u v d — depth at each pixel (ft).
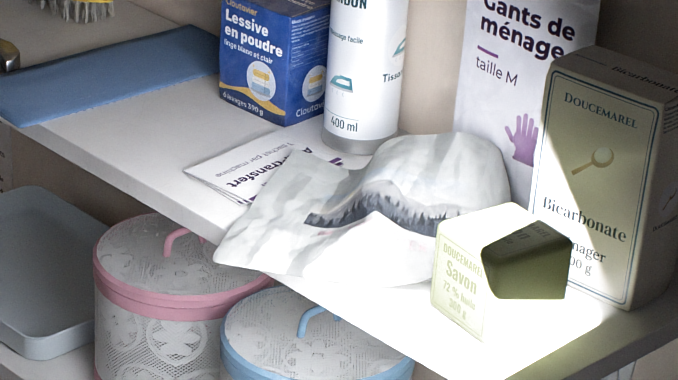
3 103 5.166
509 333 4.137
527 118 4.580
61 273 6.194
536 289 4.115
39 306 6.005
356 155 4.971
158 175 4.844
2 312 5.967
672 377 4.664
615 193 4.180
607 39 4.472
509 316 4.110
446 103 4.967
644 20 4.367
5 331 5.751
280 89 5.058
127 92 5.266
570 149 4.230
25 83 5.284
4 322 5.734
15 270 6.206
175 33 5.631
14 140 6.746
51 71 5.362
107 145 4.993
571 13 4.402
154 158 4.930
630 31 4.410
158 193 4.766
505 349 4.131
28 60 5.482
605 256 4.264
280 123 5.110
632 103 4.058
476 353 4.114
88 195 6.483
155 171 4.863
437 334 4.181
